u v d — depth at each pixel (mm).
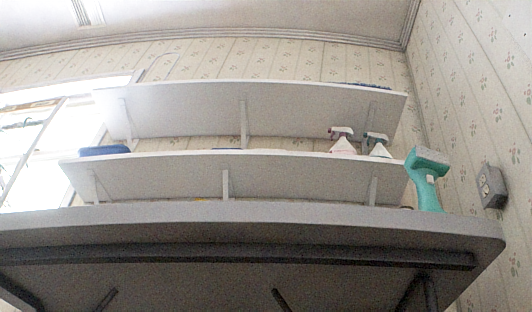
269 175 1023
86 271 557
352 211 554
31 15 992
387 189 1150
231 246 542
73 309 711
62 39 1185
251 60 1427
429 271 716
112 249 486
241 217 503
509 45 738
